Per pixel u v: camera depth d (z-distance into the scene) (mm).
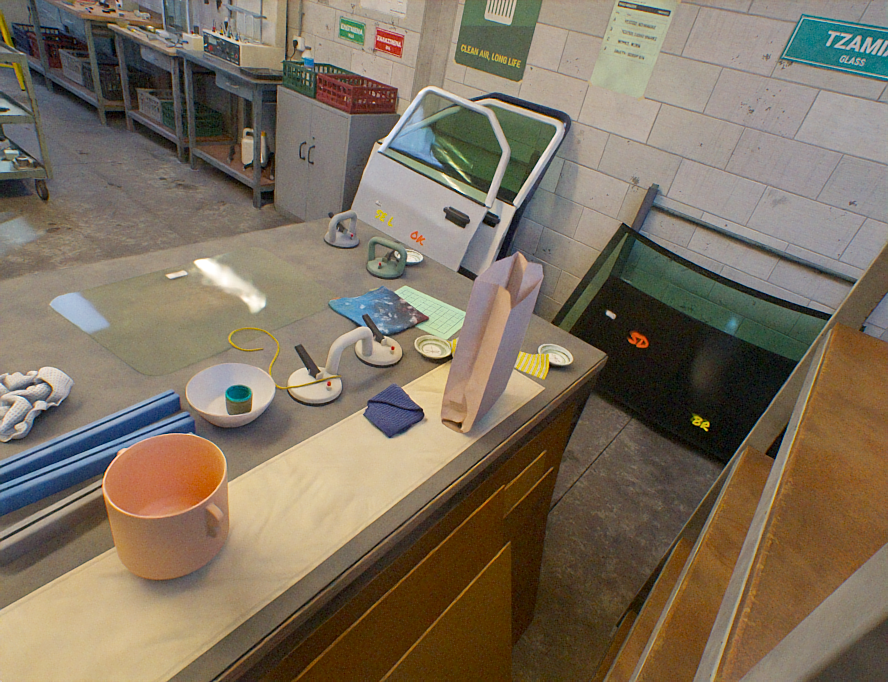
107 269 1374
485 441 1118
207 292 1369
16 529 731
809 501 608
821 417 768
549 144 2744
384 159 3117
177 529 677
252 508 870
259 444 987
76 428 934
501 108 2938
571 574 1900
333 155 3468
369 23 3502
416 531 972
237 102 4680
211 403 1037
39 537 745
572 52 2748
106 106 4872
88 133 4684
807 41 2157
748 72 2314
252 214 3945
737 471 1200
